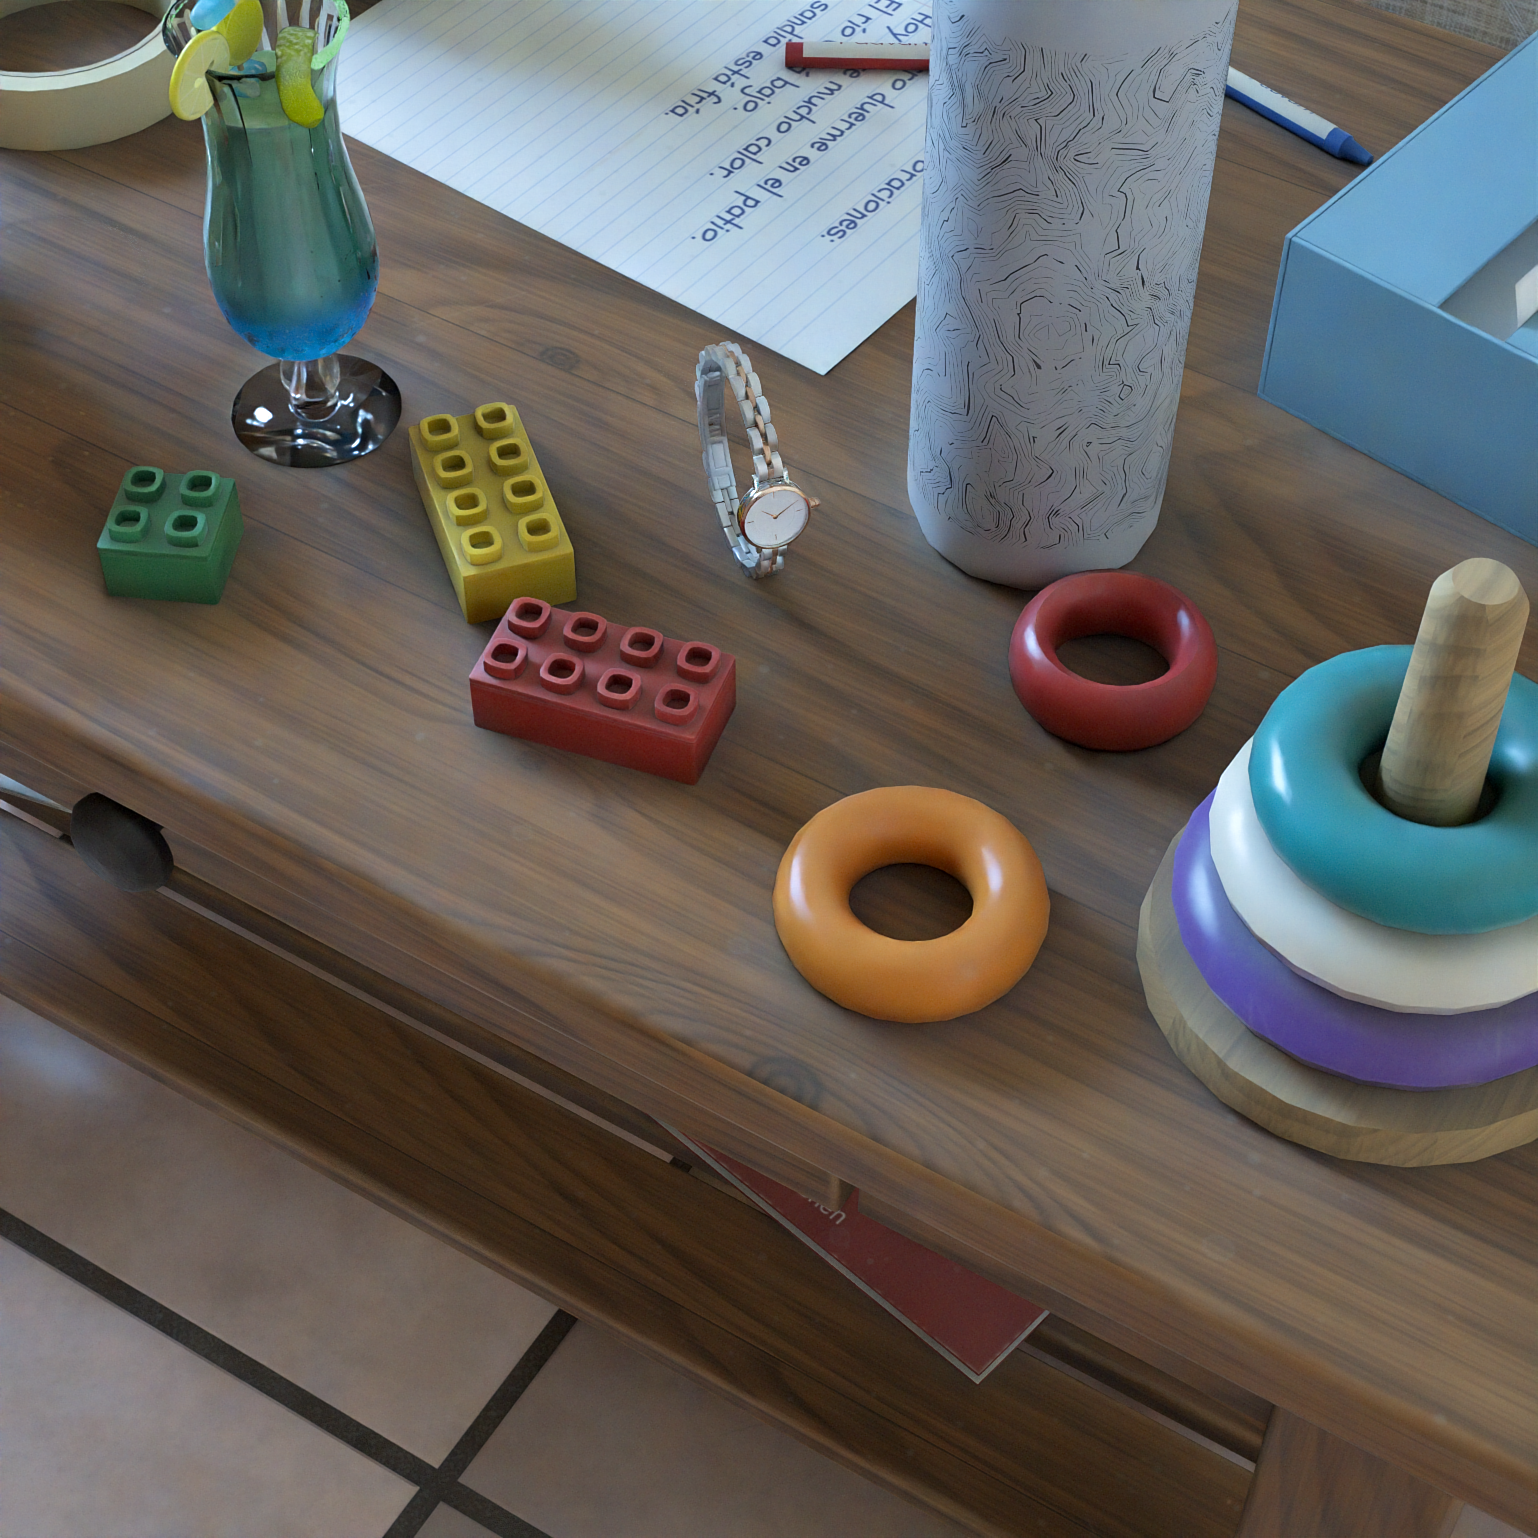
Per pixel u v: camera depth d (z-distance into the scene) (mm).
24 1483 1070
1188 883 662
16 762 862
